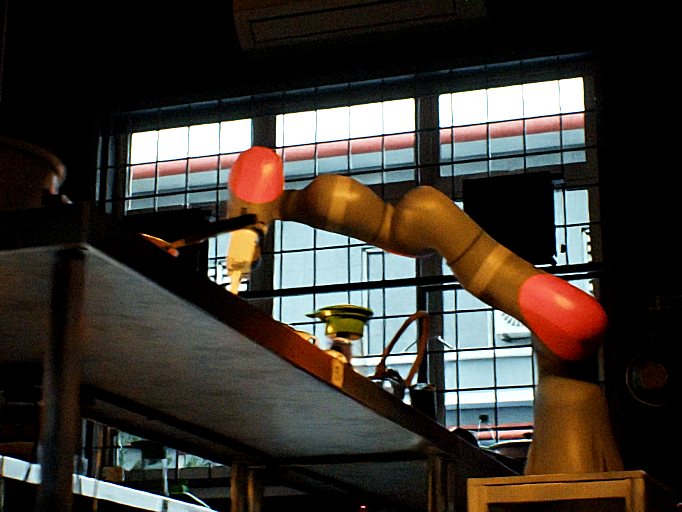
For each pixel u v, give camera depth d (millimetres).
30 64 6420
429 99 5809
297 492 5406
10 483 3956
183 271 1873
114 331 2132
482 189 5340
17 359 2333
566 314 3085
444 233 3175
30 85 6388
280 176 3243
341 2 5740
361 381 2599
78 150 6205
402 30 5747
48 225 1641
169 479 5227
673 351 5116
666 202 5276
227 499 5524
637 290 5221
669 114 5366
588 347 3105
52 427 1596
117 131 6255
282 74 5972
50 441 1592
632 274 5243
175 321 2068
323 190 3217
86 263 1670
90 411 2814
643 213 5293
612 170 5379
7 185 2013
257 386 2551
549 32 5622
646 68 5447
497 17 5716
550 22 5633
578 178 5504
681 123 5341
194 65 6129
